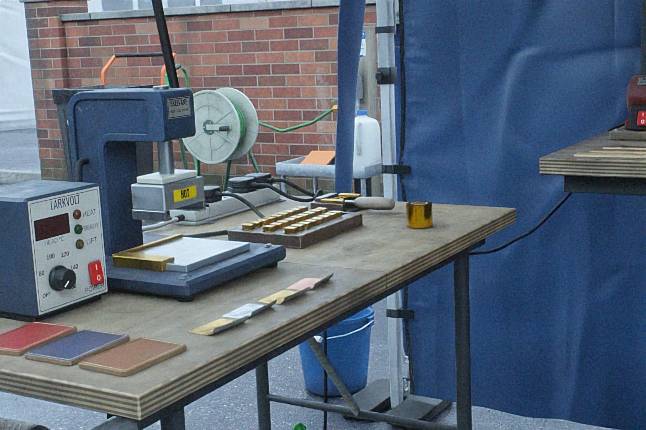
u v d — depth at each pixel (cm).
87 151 145.7
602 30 246.1
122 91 139.9
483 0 260.6
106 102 142.0
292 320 121.3
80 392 101.8
